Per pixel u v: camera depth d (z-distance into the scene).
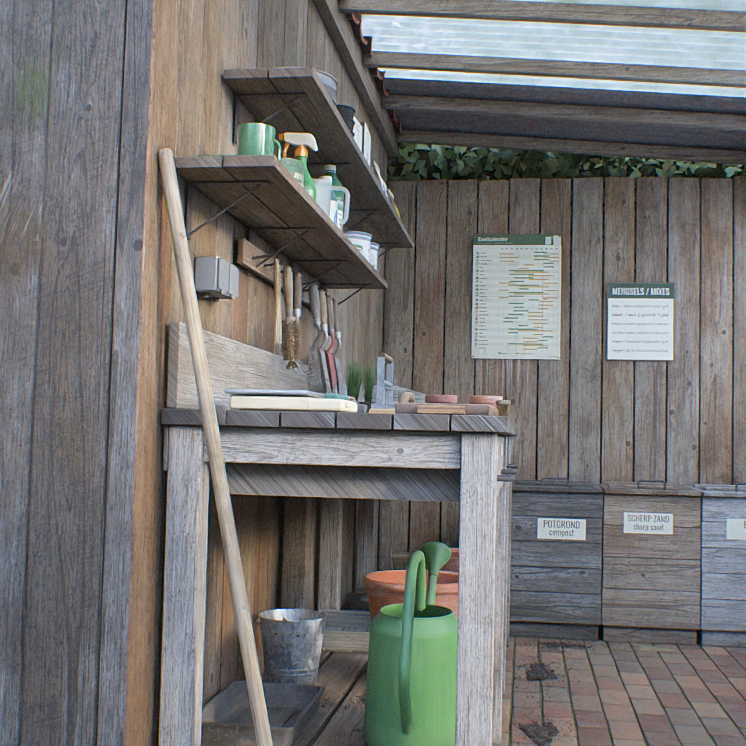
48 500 1.894
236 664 2.548
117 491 1.875
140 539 1.903
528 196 4.991
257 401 2.057
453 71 4.026
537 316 4.938
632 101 4.344
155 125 1.946
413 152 5.488
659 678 3.665
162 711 1.959
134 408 1.881
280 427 2.079
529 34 3.740
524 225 4.984
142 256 1.899
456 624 2.149
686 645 4.271
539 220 4.994
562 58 3.944
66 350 1.908
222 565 2.419
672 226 4.882
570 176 5.076
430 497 1.994
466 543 1.897
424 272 5.039
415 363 5.016
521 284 4.960
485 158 5.429
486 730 1.869
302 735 2.184
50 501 1.893
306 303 3.195
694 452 4.799
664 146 4.892
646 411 4.844
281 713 2.346
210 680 2.338
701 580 4.269
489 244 4.994
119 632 1.857
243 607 1.872
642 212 4.908
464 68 3.983
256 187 2.103
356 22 3.717
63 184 1.932
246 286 2.591
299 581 2.942
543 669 3.741
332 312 3.320
